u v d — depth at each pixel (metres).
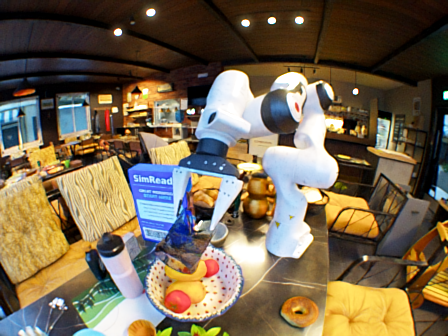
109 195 1.015
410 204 0.896
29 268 0.428
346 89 4.199
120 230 1.023
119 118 5.911
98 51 2.259
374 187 1.387
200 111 4.513
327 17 1.234
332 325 0.417
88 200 0.877
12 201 0.454
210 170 0.314
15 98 2.112
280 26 1.868
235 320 0.338
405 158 1.231
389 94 3.308
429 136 1.719
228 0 1.352
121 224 1.033
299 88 0.378
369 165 1.559
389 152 1.389
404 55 1.288
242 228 0.732
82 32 1.427
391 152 1.411
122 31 1.716
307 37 2.040
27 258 0.442
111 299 0.347
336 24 1.413
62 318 0.222
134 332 0.265
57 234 0.669
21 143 2.646
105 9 1.129
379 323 0.345
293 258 0.546
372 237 1.033
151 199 0.551
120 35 1.772
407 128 2.277
